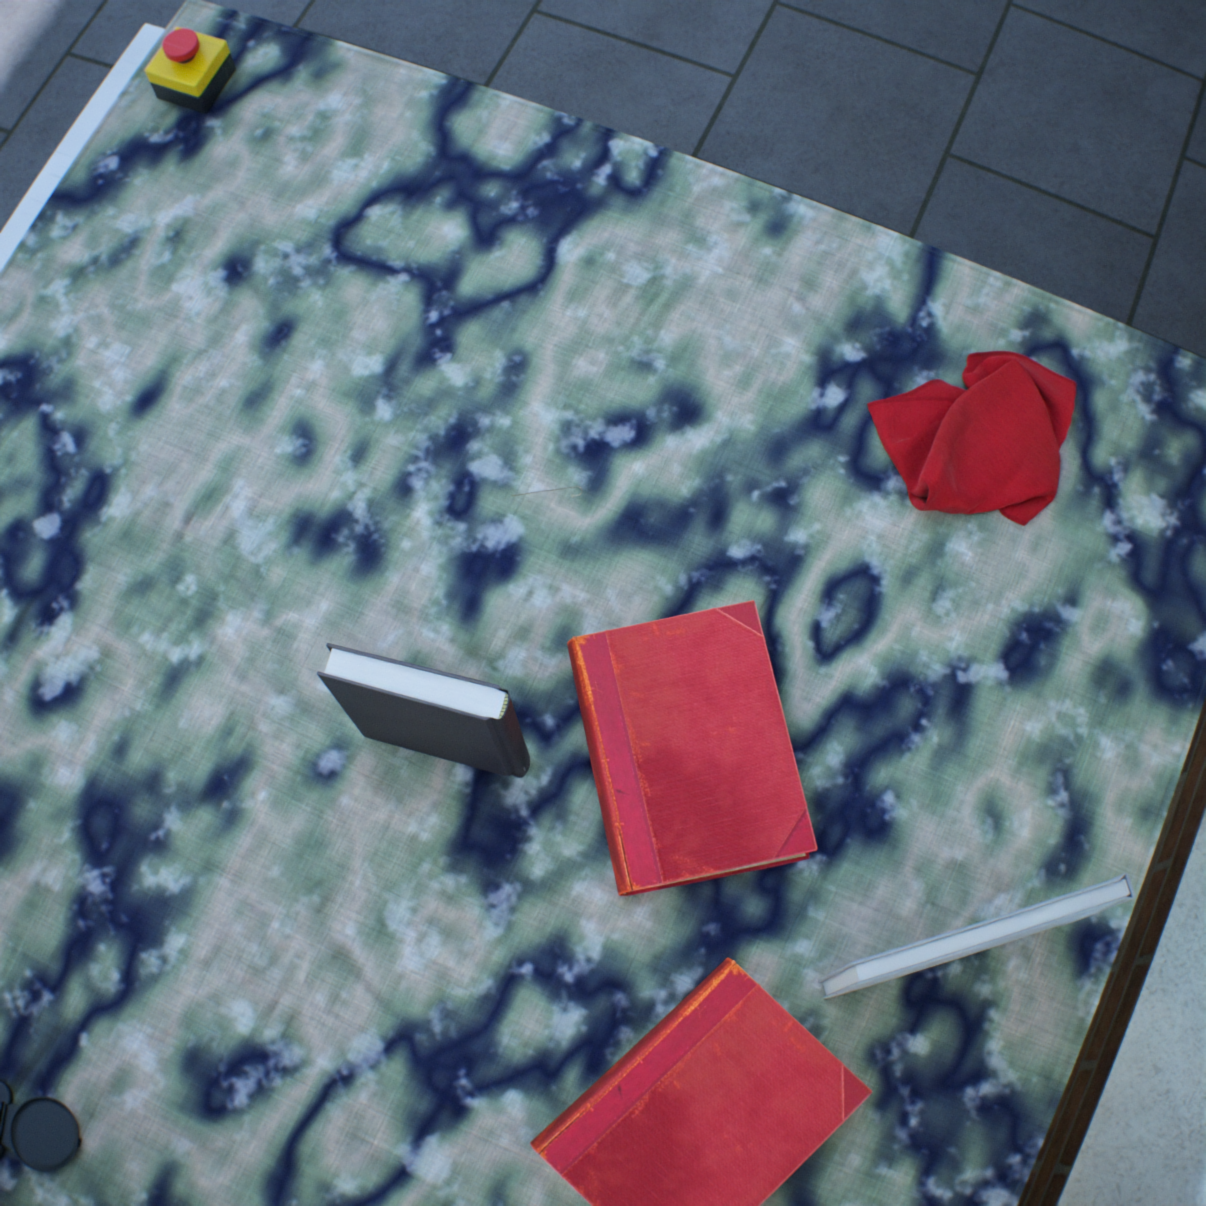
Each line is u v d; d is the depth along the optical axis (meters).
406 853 1.366
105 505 1.470
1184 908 1.603
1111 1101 1.541
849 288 1.537
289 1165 1.281
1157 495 1.468
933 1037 1.313
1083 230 2.584
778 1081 1.269
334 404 1.500
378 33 2.719
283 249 1.555
